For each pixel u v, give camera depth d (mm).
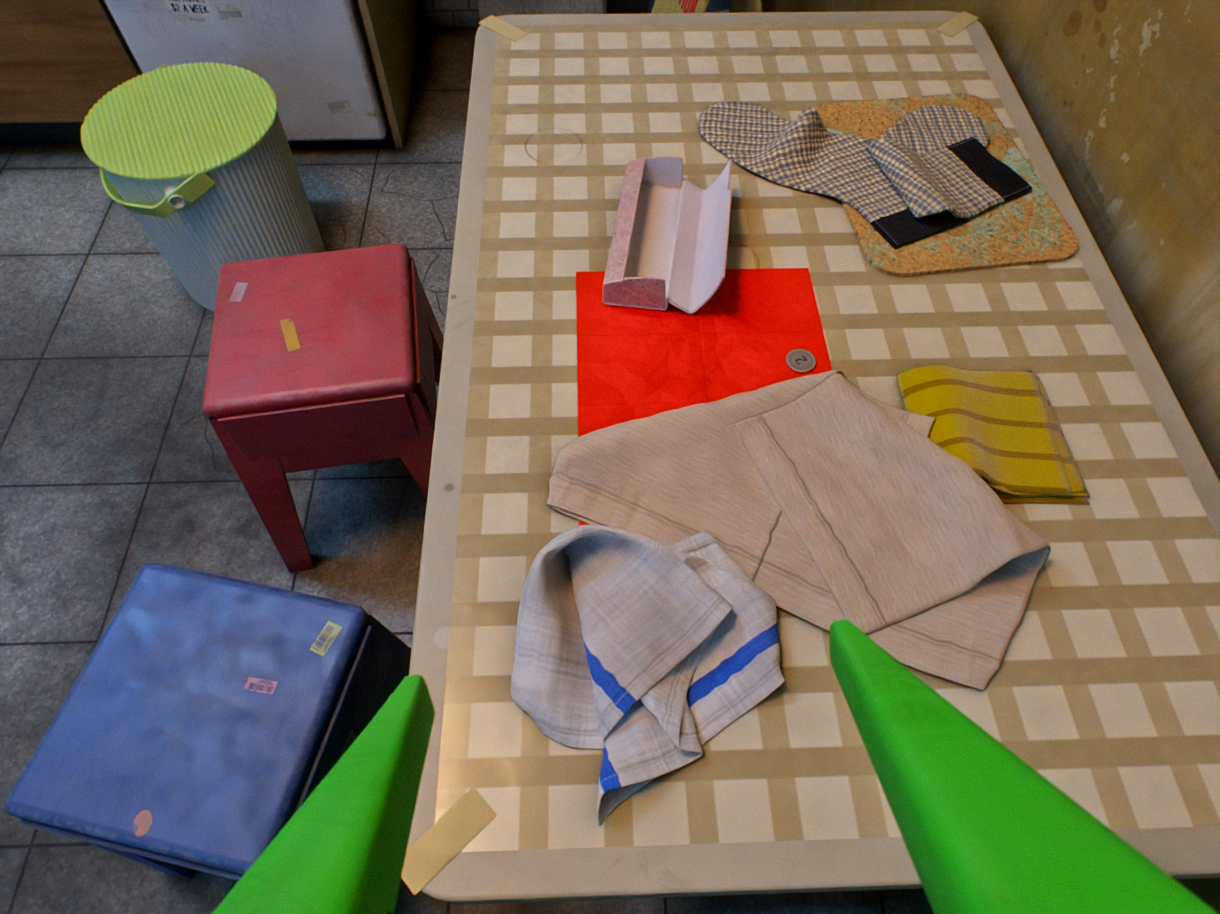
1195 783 472
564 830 455
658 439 573
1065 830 101
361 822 119
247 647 818
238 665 808
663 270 692
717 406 593
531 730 485
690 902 1072
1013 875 96
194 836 723
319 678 801
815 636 519
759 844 452
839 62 871
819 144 776
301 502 1399
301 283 1096
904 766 116
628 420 609
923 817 109
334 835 117
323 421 1034
